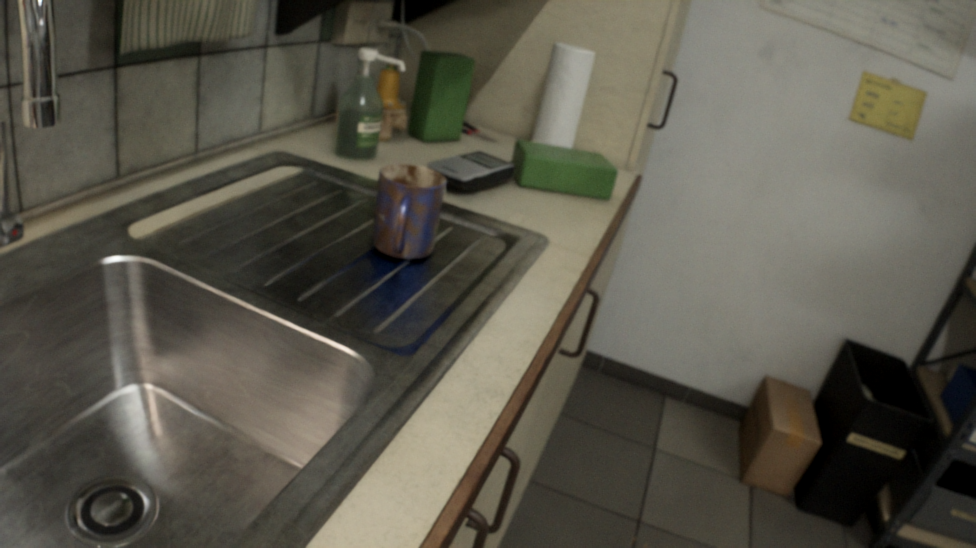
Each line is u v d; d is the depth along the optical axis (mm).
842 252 1737
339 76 1155
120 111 690
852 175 1643
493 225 844
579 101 1148
